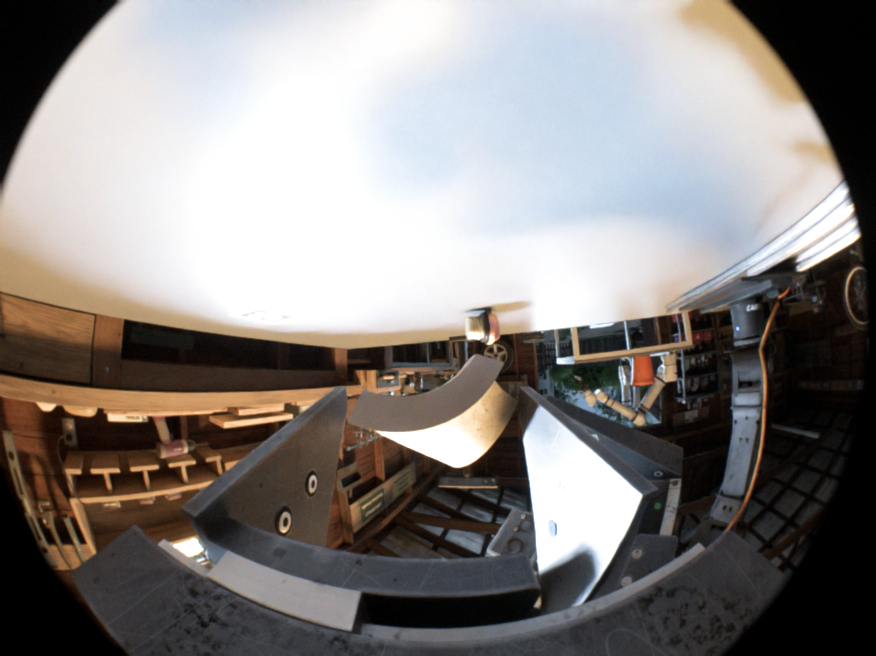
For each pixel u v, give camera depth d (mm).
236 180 86
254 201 104
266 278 207
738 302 183
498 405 100
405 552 2043
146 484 462
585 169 91
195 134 54
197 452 798
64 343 180
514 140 81
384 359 1565
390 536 2244
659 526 70
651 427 3094
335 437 86
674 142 58
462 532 2581
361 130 75
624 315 474
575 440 53
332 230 145
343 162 91
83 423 361
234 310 304
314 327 465
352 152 86
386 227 147
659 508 78
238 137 64
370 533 1944
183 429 818
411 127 76
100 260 97
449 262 204
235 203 102
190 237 119
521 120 71
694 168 66
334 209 124
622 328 6677
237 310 305
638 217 121
